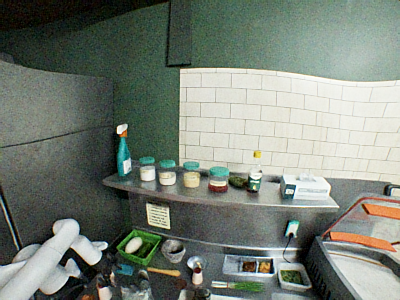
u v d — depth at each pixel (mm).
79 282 585
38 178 575
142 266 926
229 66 842
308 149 820
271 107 832
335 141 766
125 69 988
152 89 971
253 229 990
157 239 1130
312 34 684
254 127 876
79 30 1019
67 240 443
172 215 1112
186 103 939
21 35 1182
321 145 795
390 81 640
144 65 953
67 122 722
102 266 538
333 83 709
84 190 856
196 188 822
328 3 638
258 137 881
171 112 971
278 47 752
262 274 821
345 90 697
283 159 868
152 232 1171
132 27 918
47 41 1121
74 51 1066
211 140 947
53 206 644
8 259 493
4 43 1255
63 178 713
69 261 568
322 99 746
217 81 874
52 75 595
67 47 1077
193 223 1085
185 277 866
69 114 729
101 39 988
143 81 975
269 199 708
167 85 944
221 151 945
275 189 798
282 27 718
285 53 750
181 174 988
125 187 825
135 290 584
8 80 457
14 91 472
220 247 1056
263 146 883
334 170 795
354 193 778
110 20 942
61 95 662
